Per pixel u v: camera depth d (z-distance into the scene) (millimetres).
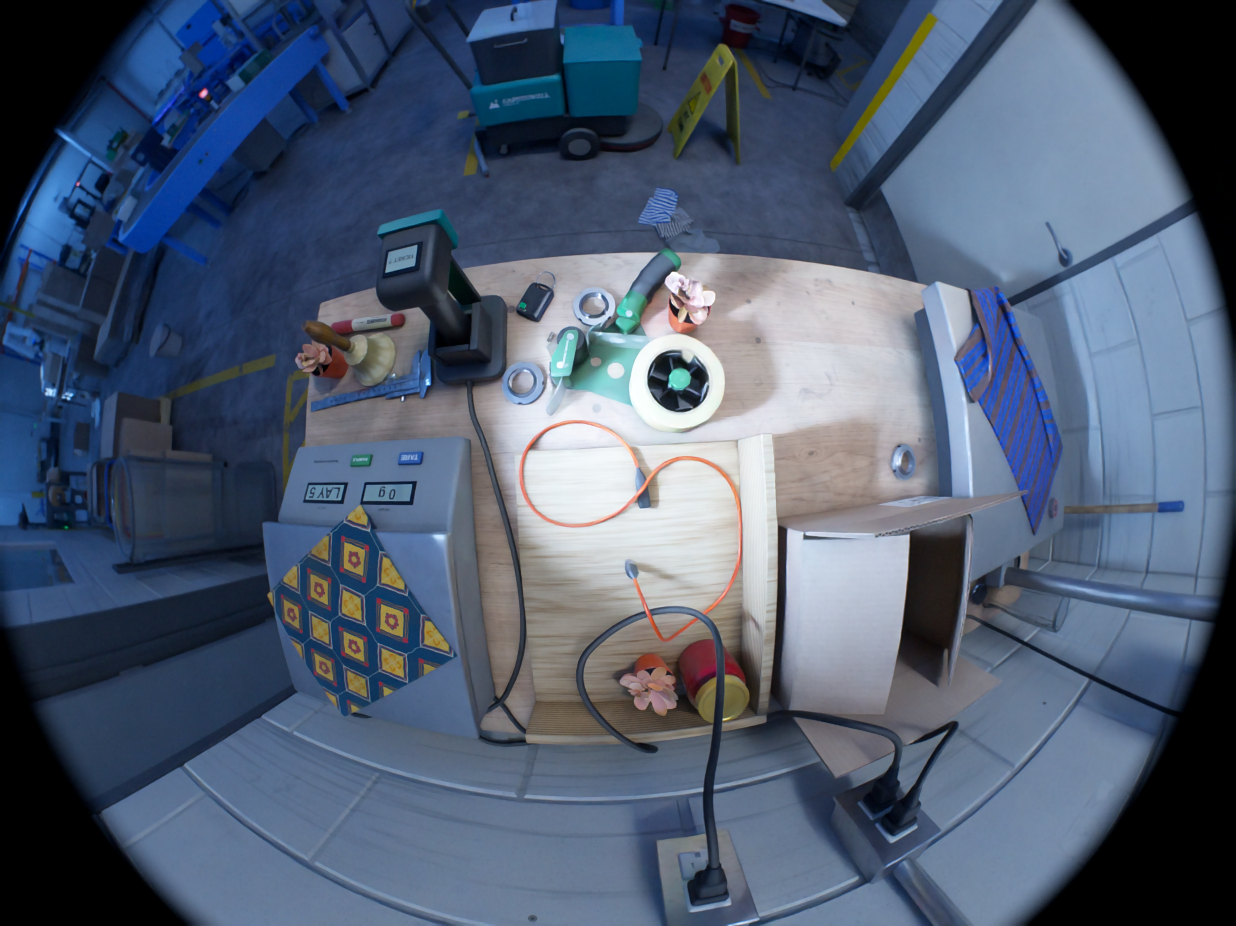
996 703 231
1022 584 322
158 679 343
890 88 783
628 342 471
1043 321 526
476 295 437
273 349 1416
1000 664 307
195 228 1566
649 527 440
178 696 397
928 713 225
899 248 1250
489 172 1488
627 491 444
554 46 855
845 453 459
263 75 703
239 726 255
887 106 867
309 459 410
